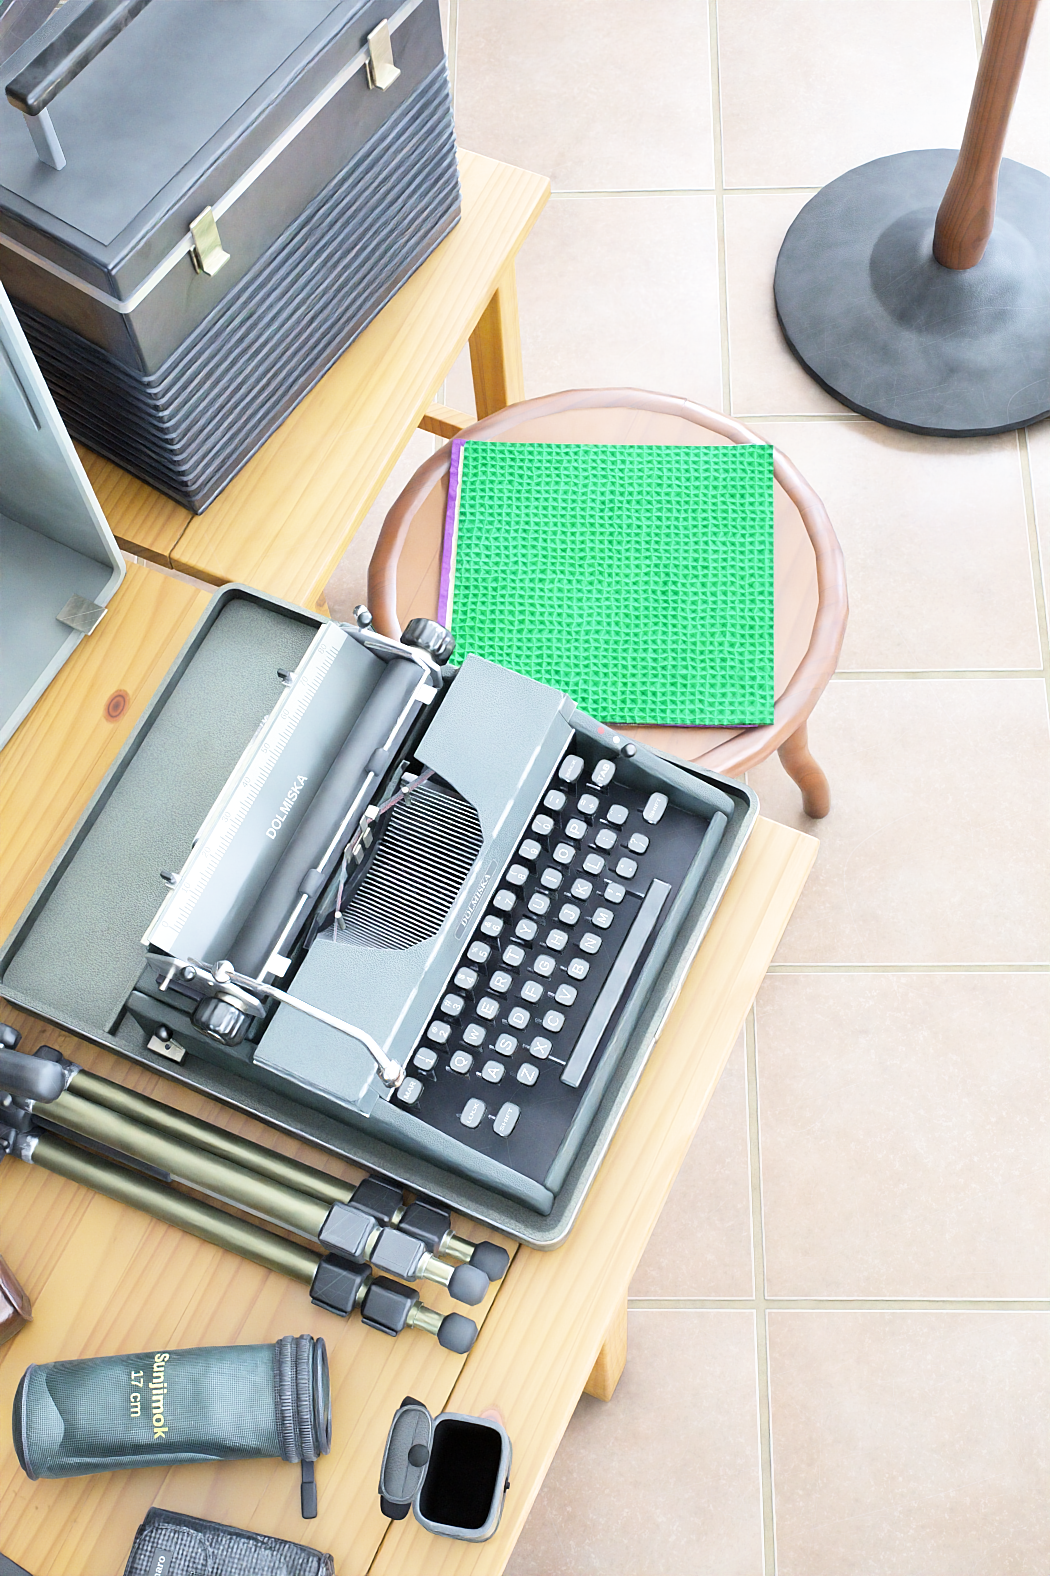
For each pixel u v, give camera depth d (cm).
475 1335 121.2
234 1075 128.2
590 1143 125.4
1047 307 208.5
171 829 135.7
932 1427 166.1
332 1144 124.5
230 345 139.1
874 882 186.5
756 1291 171.5
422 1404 115.1
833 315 209.9
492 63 230.8
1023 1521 162.7
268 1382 116.0
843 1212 173.8
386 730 125.9
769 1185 175.1
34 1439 114.7
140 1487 120.6
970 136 190.5
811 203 217.2
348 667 128.6
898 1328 169.5
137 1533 115.1
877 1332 169.4
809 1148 176.3
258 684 140.0
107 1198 128.1
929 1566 161.6
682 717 160.7
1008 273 207.3
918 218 211.9
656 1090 129.5
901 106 225.4
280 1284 125.3
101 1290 125.6
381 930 127.9
